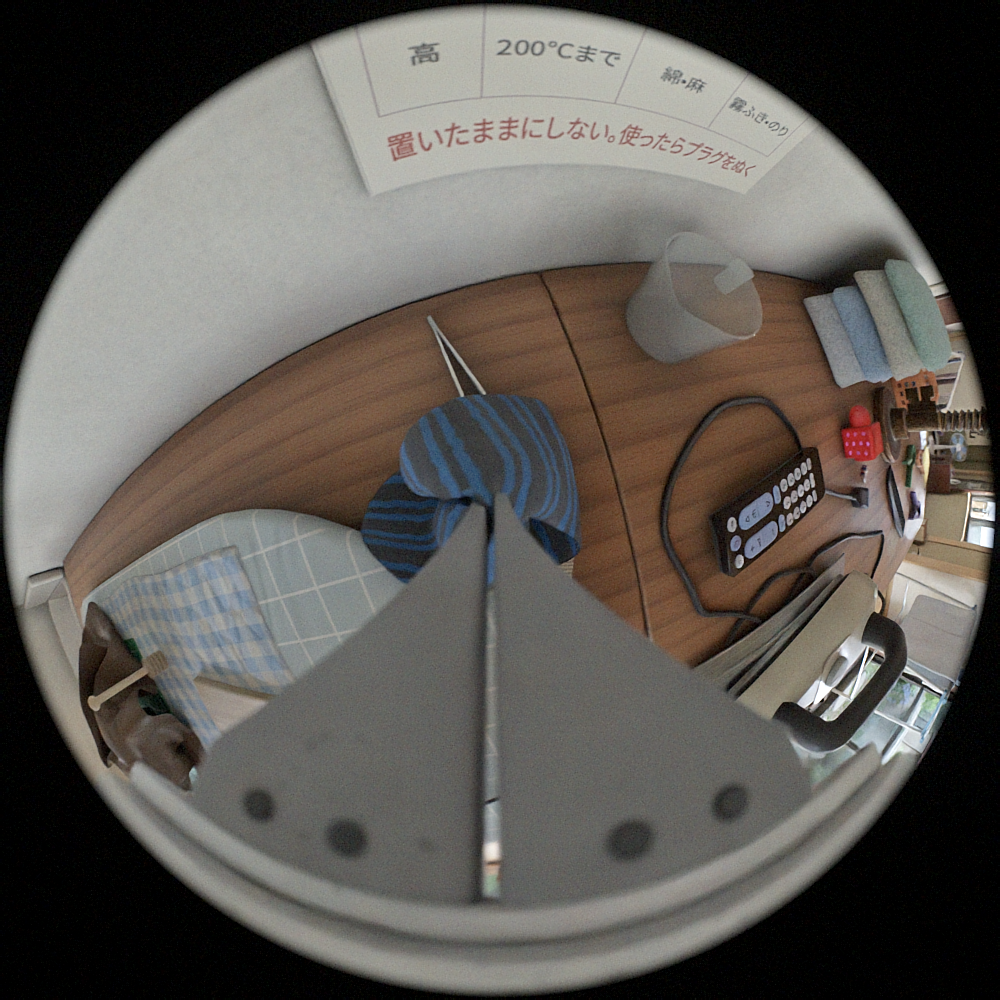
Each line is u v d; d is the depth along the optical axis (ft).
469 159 0.246
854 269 0.434
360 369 0.606
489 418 0.450
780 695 0.526
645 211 0.410
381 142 0.179
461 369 0.618
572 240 0.509
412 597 0.178
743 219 0.384
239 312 0.370
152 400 0.400
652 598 0.678
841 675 0.460
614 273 0.615
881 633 0.412
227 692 0.500
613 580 0.668
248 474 0.607
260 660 0.533
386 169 0.226
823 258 0.449
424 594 0.181
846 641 0.481
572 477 0.514
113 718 0.263
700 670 0.664
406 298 0.587
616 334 0.628
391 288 0.529
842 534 0.719
